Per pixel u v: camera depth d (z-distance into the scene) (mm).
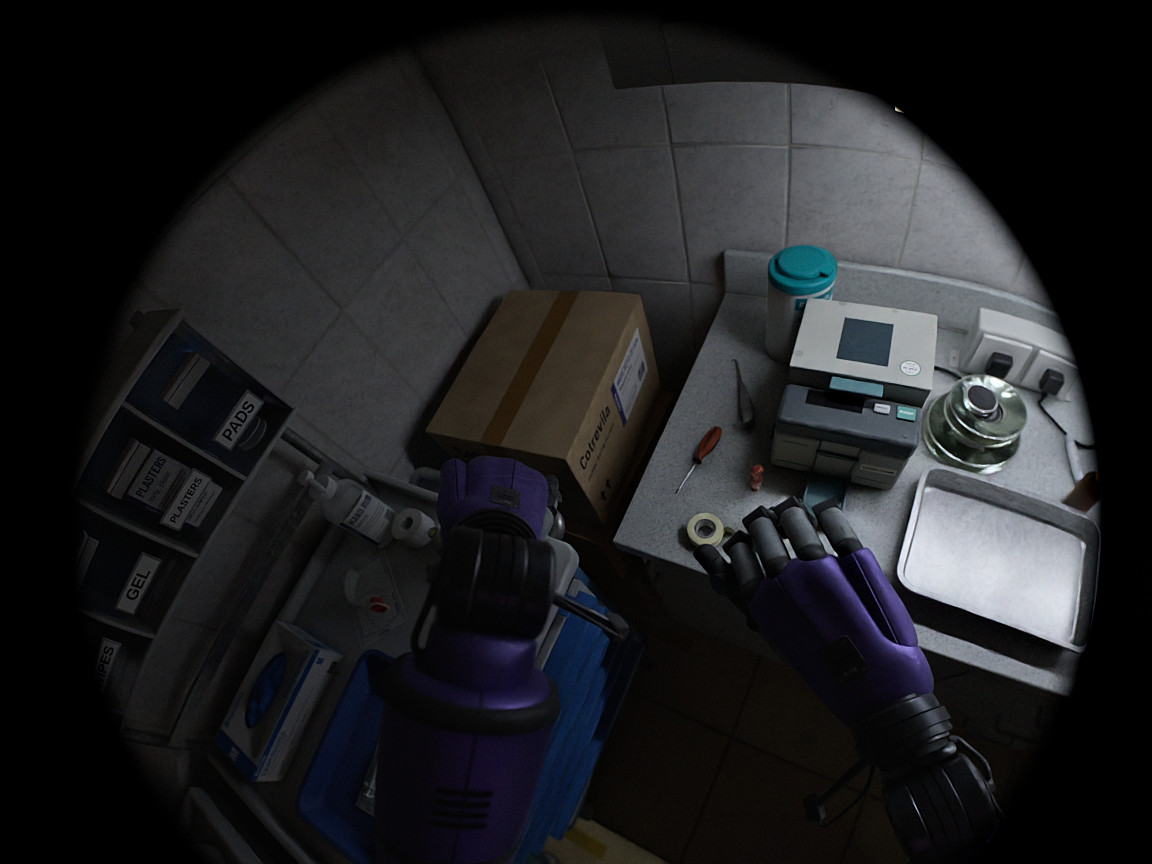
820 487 682
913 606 586
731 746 1347
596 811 1375
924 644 562
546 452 806
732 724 1373
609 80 641
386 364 893
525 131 787
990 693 718
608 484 998
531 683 349
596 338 894
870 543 639
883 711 371
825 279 641
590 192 862
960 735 1163
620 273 1028
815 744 1280
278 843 720
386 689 314
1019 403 575
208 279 567
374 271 804
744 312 890
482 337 997
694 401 833
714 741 1367
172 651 665
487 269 1049
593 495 937
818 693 428
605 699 998
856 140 566
